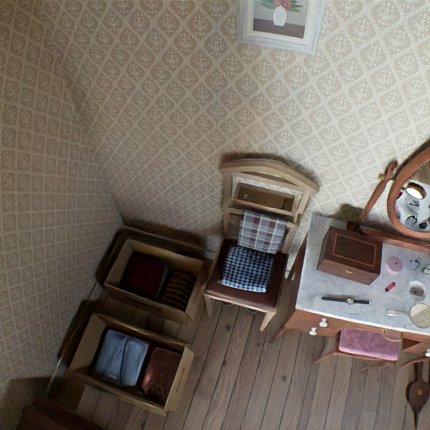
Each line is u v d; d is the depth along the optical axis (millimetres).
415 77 762
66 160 1348
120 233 2094
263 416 1494
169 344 1595
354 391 1543
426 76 744
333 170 1169
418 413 1410
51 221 1337
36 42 952
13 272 1133
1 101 889
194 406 1530
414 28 653
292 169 1165
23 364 1248
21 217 1132
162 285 1875
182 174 1477
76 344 1721
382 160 1048
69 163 1377
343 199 1279
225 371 1653
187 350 1499
